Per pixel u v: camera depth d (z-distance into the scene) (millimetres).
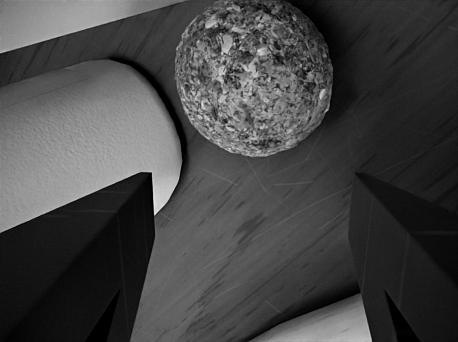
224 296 204
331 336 159
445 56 136
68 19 139
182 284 215
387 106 148
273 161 174
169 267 216
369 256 89
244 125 135
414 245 72
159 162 182
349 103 154
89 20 144
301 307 186
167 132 183
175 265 213
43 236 73
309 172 168
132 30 189
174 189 201
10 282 62
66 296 65
